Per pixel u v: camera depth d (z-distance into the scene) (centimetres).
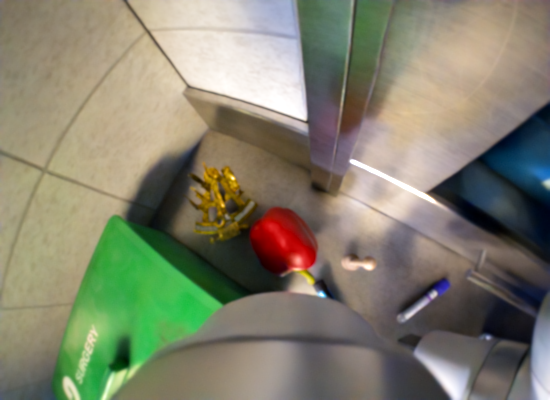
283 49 14.2
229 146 35.1
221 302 17.3
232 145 35.0
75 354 18.6
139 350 17.3
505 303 19.7
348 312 6.5
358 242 27.0
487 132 7.8
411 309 22.3
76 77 14.7
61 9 10.0
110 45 15.9
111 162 23.2
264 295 7.5
